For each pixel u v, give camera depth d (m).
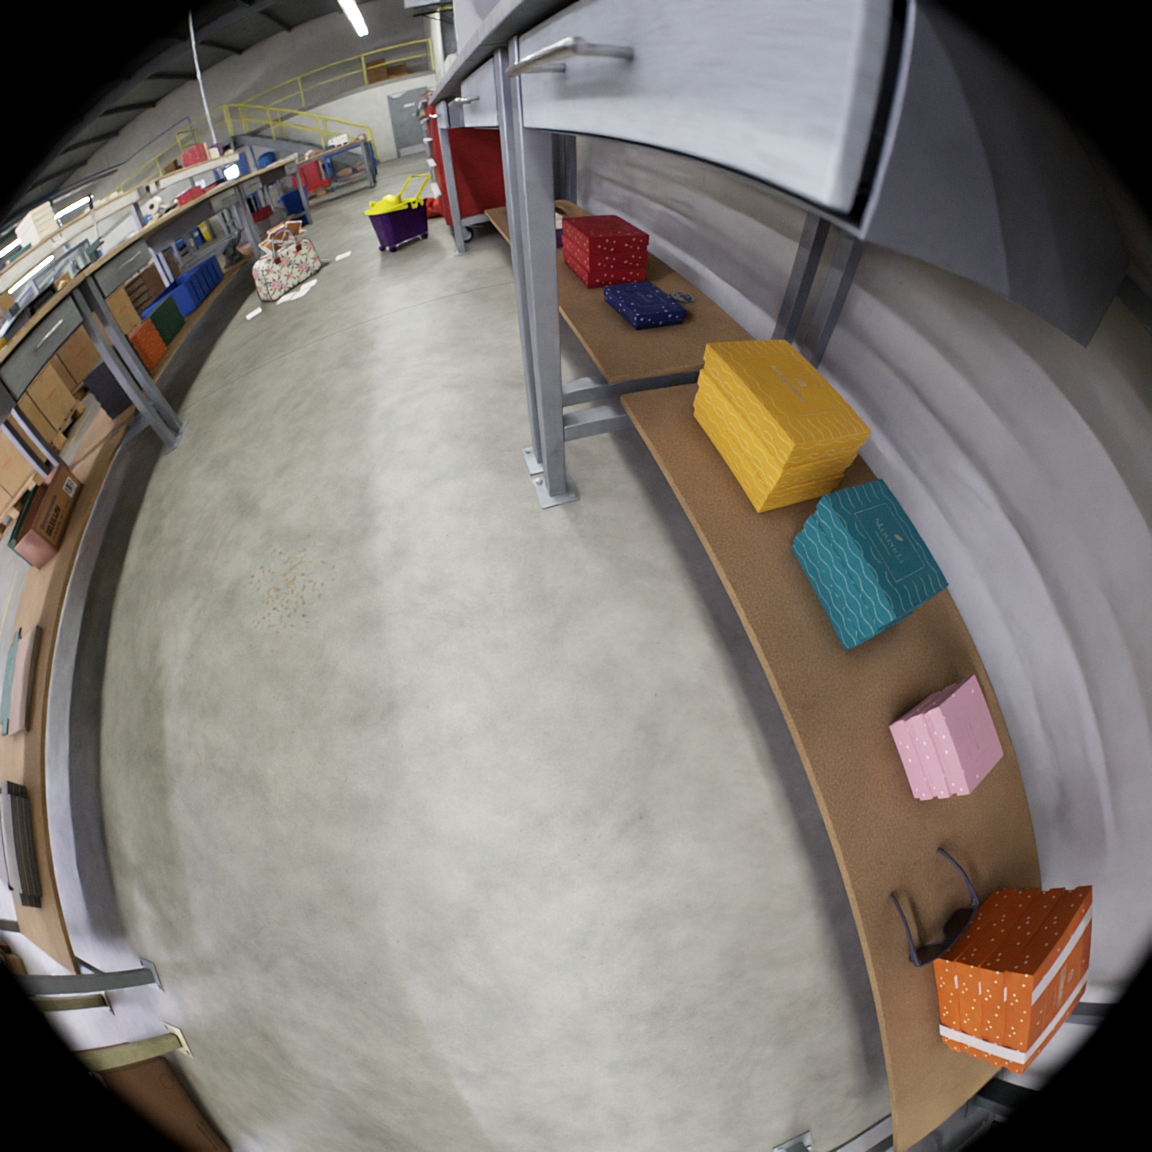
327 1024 0.412
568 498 0.941
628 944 0.540
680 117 0.114
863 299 0.631
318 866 0.584
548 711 0.736
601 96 0.150
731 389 0.607
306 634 0.802
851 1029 0.383
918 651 0.539
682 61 0.085
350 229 2.416
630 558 0.876
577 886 0.593
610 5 0.078
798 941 0.512
